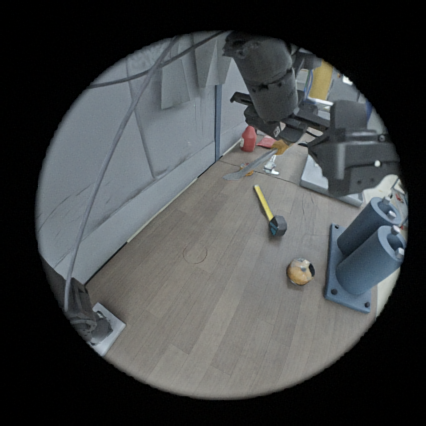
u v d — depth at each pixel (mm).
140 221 453
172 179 514
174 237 448
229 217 507
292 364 258
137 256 402
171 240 440
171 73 313
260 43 109
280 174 691
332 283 354
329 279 362
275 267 398
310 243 451
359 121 85
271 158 776
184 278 371
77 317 179
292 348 278
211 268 390
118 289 342
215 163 731
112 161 321
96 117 255
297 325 308
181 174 548
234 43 130
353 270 313
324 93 1776
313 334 295
